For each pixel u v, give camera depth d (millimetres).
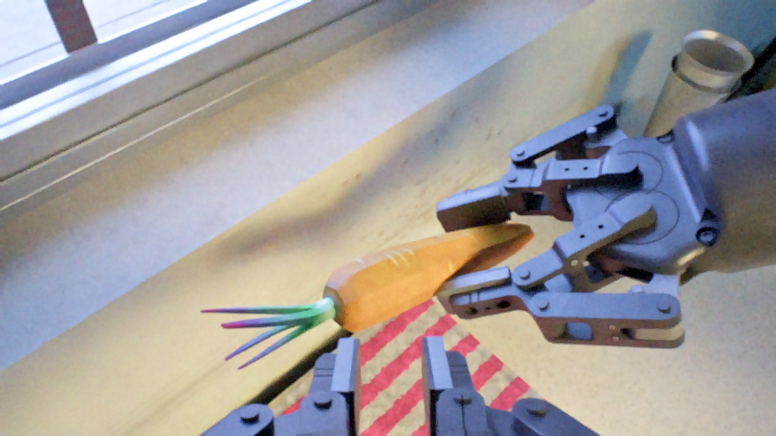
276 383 511
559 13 490
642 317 226
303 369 536
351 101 405
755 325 540
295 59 410
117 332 315
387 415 466
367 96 409
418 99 410
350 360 178
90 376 321
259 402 510
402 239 519
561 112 619
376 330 513
